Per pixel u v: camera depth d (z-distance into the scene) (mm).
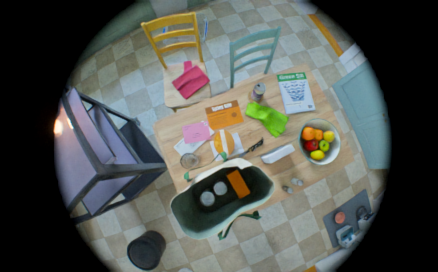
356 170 1603
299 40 1785
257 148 878
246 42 875
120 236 1520
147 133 1648
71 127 584
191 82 1228
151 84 1712
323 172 863
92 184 572
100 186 930
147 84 1712
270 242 1521
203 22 1657
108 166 636
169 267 1487
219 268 1490
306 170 864
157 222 1543
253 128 891
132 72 1731
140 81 1717
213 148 878
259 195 709
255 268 1489
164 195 1575
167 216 1551
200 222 712
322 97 914
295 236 1527
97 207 914
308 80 927
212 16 1822
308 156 838
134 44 1778
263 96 907
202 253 1508
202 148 878
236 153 875
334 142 823
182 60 1745
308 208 1560
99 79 1726
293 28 1807
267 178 576
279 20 1820
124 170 729
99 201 918
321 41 1790
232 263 1496
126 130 1454
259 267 1490
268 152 872
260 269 1487
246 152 864
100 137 670
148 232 1470
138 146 1437
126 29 1667
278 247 1514
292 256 1501
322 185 1587
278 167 866
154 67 1737
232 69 1006
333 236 1517
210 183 853
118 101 1691
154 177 1405
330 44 1786
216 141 806
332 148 828
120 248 1504
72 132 582
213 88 1705
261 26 1805
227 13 1829
